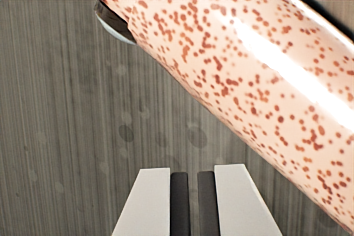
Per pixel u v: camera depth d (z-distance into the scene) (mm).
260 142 189
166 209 93
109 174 257
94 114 250
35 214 287
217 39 184
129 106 240
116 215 263
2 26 258
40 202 283
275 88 180
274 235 87
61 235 284
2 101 273
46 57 252
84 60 243
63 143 263
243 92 185
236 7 182
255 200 94
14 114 272
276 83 180
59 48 247
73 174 267
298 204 219
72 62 246
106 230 268
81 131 256
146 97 235
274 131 184
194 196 239
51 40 248
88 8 234
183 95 227
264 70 181
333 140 177
